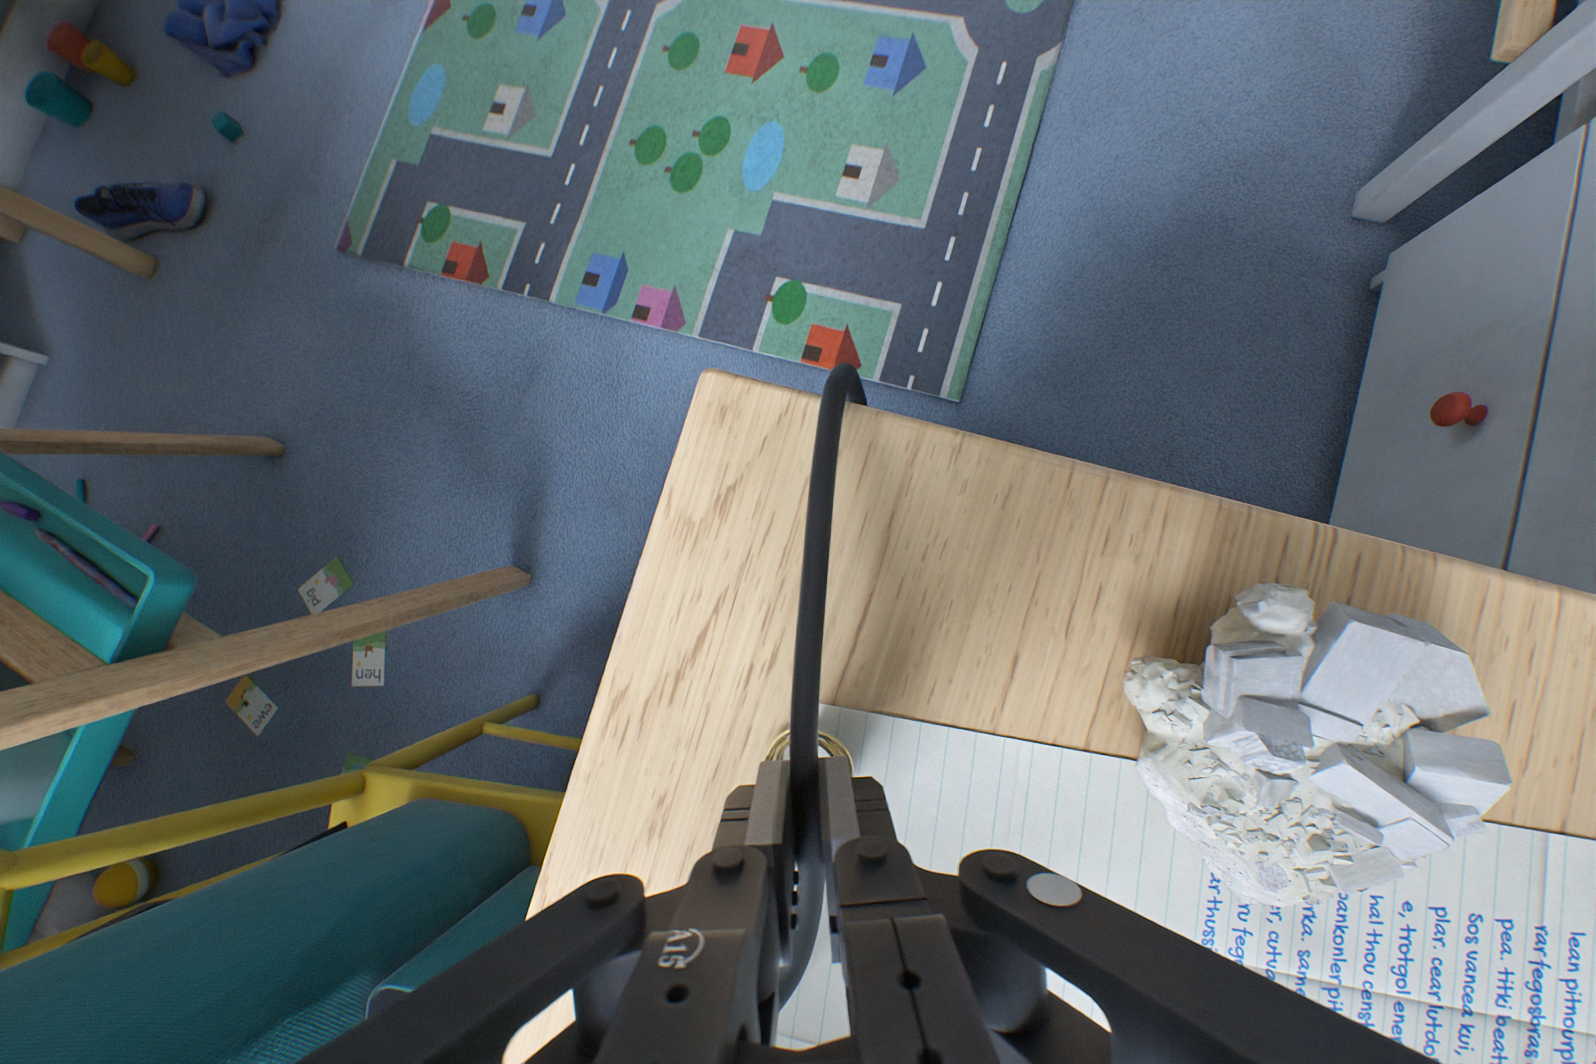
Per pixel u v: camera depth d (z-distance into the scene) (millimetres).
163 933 293
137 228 1036
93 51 1073
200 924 303
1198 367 779
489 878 433
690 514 162
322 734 891
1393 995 127
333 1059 60
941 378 814
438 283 955
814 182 878
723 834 108
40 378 1052
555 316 918
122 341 1034
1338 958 129
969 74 862
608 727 158
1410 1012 126
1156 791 132
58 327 1060
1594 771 127
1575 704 129
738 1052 60
